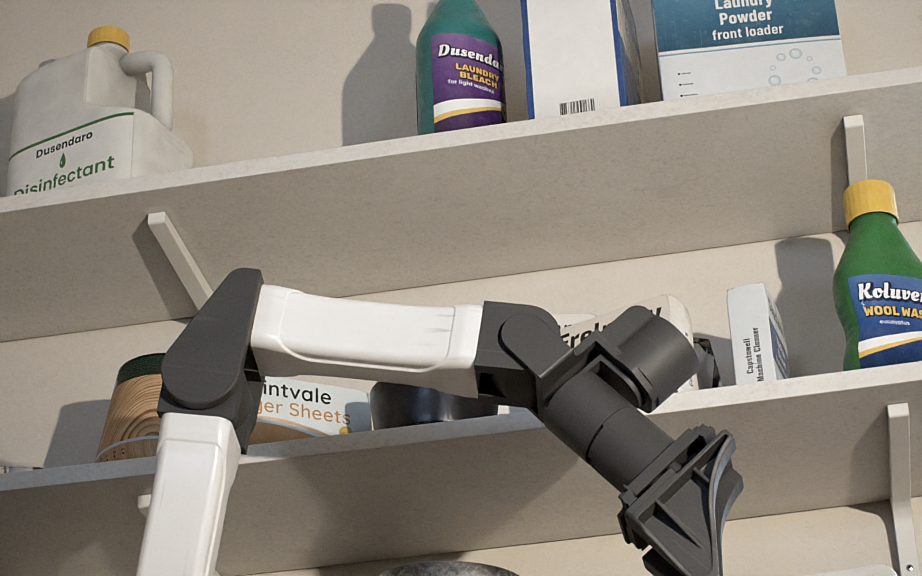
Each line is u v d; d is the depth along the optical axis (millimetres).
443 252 2162
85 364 2258
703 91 2061
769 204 2105
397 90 2351
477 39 2131
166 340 2252
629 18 2191
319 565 2084
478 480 1923
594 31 2060
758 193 2086
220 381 1637
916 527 1987
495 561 2056
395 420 1914
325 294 2227
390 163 2016
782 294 2135
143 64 2268
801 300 2128
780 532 2013
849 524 2002
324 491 1932
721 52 2081
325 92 2369
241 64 2412
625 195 2081
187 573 1583
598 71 2036
